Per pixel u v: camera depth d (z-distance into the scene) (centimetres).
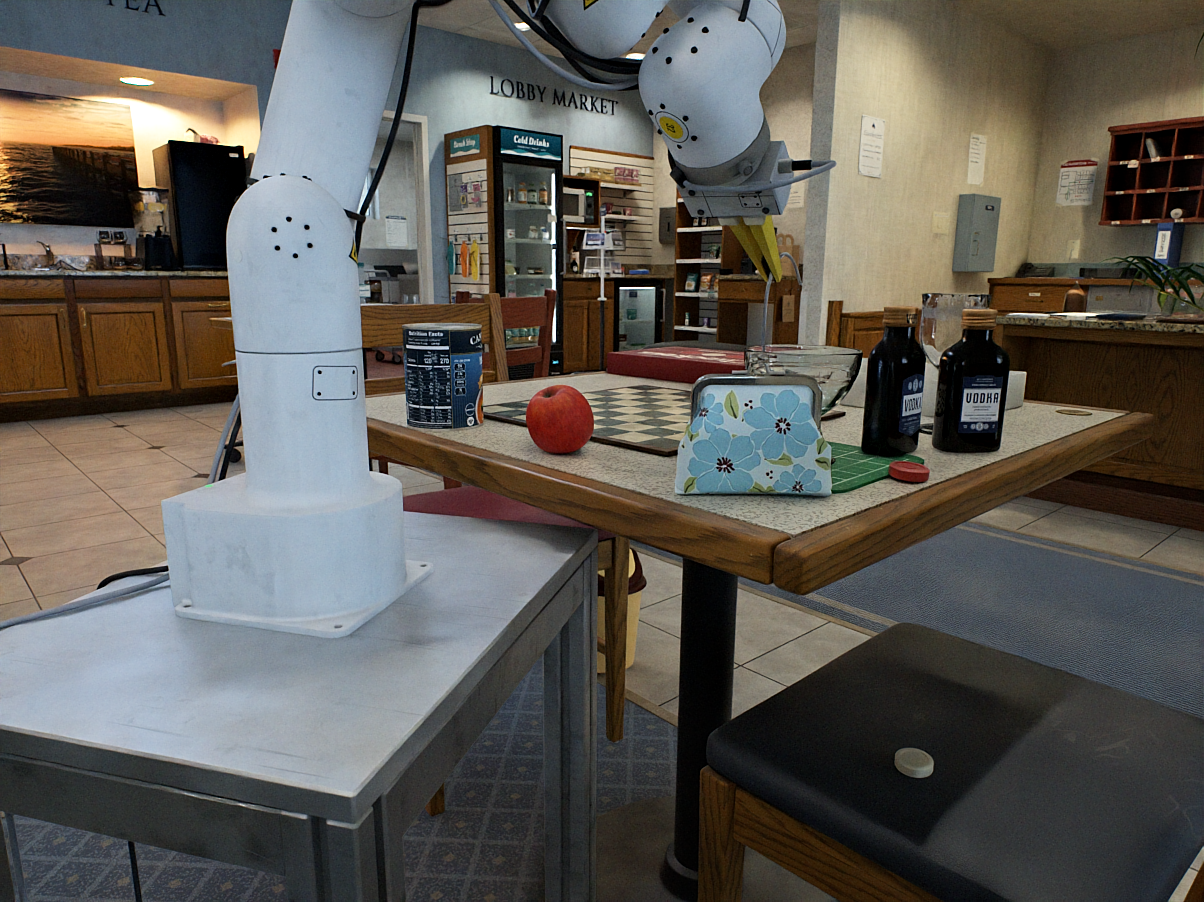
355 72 60.1
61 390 504.1
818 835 72.6
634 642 192.9
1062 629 216.8
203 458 405.9
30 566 256.6
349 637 50.7
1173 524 308.0
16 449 422.7
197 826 38.6
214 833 38.4
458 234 644.1
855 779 72.0
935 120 441.9
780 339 673.2
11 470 378.6
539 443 77.4
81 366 510.7
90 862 128.7
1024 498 344.7
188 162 539.4
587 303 691.2
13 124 513.3
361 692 44.1
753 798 77.3
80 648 48.9
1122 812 67.7
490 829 137.1
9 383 486.0
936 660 93.9
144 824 39.6
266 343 50.3
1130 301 463.9
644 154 785.7
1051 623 220.5
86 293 504.5
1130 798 69.4
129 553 269.0
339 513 51.6
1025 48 499.6
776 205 66.3
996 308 516.9
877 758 74.8
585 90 725.9
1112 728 79.9
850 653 96.9
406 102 615.7
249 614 52.2
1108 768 73.3
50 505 323.0
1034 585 247.5
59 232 541.7
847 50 378.3
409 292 705.9
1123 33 484.9
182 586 54.5
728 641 110.0
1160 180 490.5
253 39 537.6
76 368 509.1
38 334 491.6
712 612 108.1
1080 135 519.5
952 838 64.8
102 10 480.3
